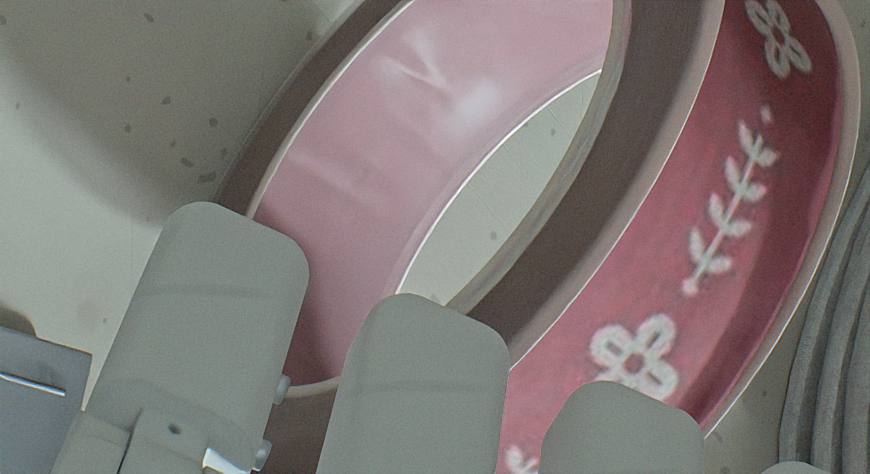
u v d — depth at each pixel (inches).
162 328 6.27
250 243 6.86
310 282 11.36
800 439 14.16
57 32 11.44
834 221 15.04
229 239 6.83
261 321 6.52
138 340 6.22
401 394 6.51
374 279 11.67
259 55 12.24
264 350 6.42
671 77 8.85
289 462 9.25
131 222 11.49
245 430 6.07
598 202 8.67
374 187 11.73
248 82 12.15
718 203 8.70
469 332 6.97
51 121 11.31
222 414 6.05
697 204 8.64
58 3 11.48
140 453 5.80
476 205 13.02
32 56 11.31
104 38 11.62
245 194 11.55
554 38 11.50
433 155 11.85
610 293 8.46
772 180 8.90
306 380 10.86
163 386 6.04
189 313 6.40
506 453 8.64
